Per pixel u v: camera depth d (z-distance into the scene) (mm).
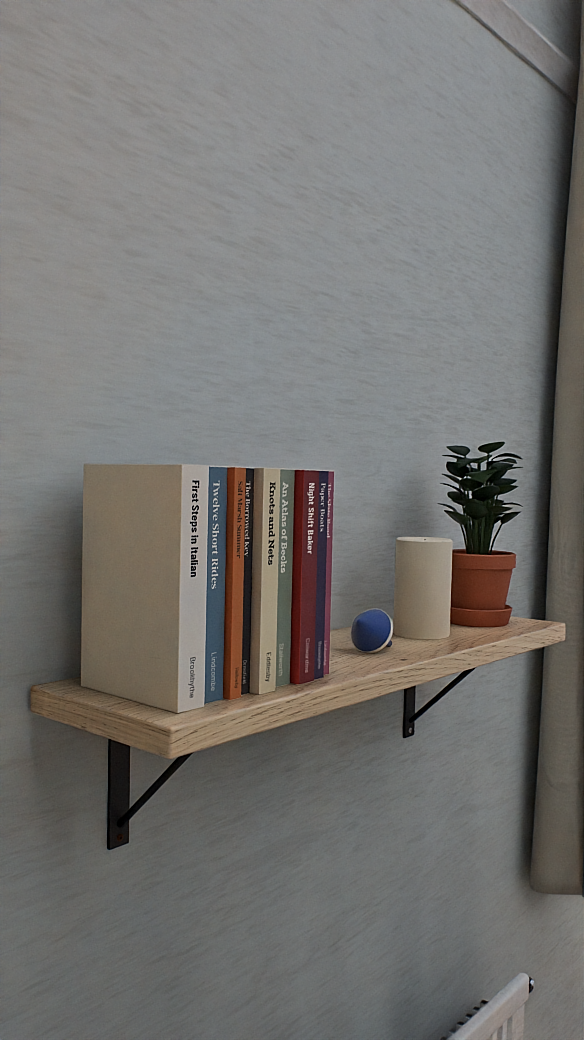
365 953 1197
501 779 1489
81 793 820
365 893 1190
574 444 1503
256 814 1011
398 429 1199
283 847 1052
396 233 1174
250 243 960
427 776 1301
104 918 848
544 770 1520
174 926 920
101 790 838
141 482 712
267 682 762
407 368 1209
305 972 1096
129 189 830
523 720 1544
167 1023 918
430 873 1321
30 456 762
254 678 758
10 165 734
